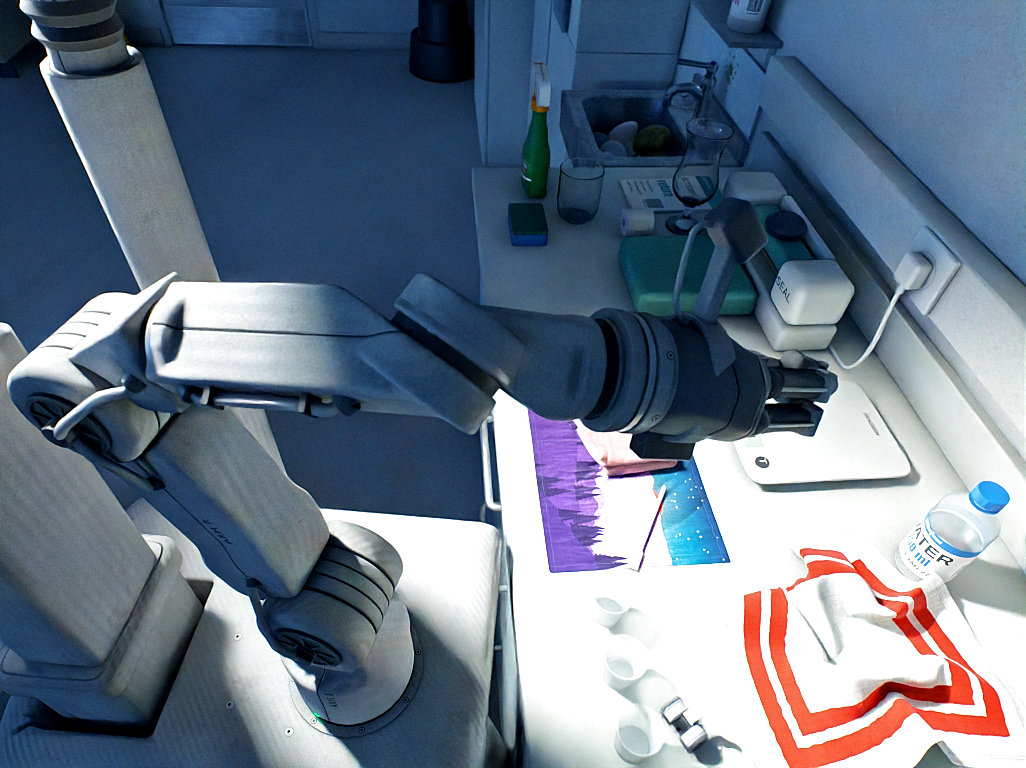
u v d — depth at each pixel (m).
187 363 0.300
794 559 0.769
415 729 0.580
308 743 0.568
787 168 1.267
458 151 3.275
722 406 0.301
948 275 0.820
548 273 1.128
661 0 1.761
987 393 0.838
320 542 0.478
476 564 0.698
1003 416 0.815
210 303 0.306
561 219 1.247
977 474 0.833
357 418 2.054
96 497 0.489
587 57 1.850
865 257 1.065
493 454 1.289
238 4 3.905
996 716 0.652
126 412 0.338
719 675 0.673
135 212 0.406
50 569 0.446
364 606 0.475
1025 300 0.755
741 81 1.466
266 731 0.574
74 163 3.024
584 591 0.729
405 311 0.266
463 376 0.261
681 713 0.631
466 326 0.258
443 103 3.646
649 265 1.073
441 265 2.620
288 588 0.449
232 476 0.404
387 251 2.668
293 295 0.294
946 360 0.905
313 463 1.928
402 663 0.562
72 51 0.343
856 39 1.077
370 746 0.569
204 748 0.564
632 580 0.741
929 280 0.851
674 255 1.096
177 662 0.626
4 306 2.333
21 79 3.605
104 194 0.399
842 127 1.050
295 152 3.191
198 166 3.058
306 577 0.465
